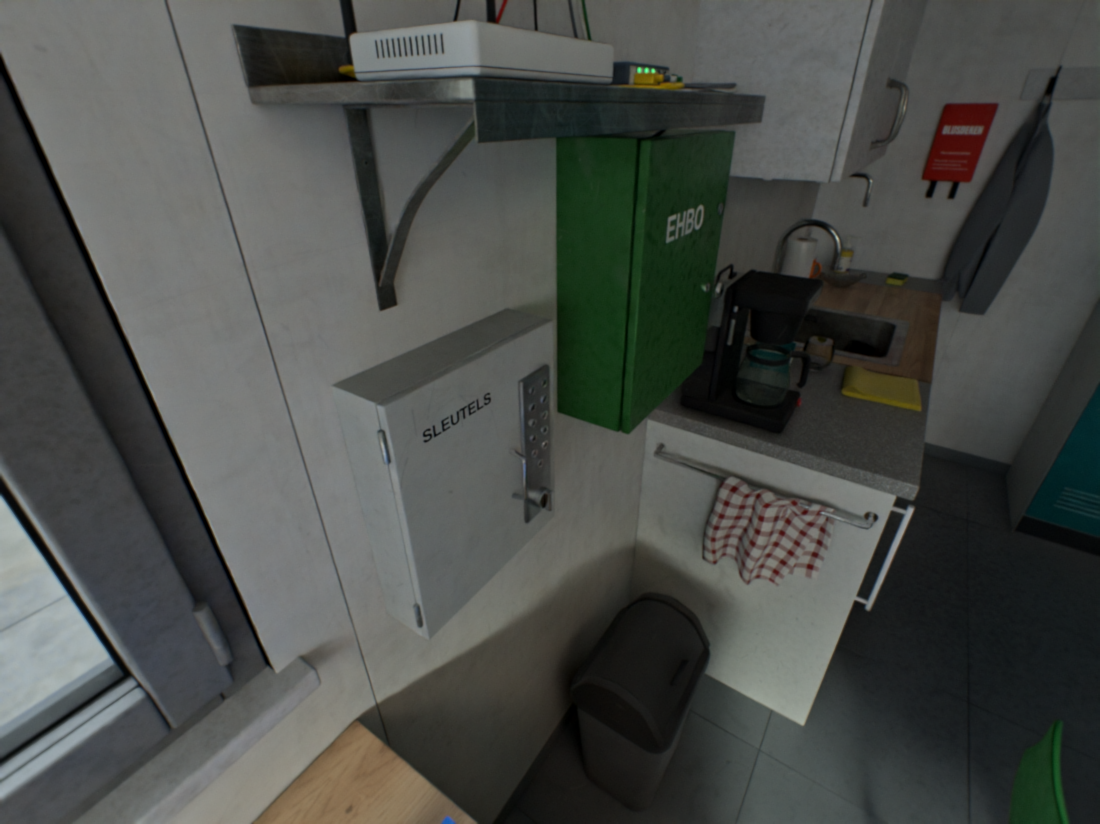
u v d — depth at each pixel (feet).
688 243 2.958
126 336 1.321
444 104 1.390
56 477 1.250
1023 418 8.163
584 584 4.494
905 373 5.133
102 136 1.168
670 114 1.701
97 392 1.330
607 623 5.365
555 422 3.272
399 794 2.165
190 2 1.231
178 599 1.576
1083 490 6.758
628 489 4.762
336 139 1.613
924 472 8.712
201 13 1.254
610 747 4.179
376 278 1.859
